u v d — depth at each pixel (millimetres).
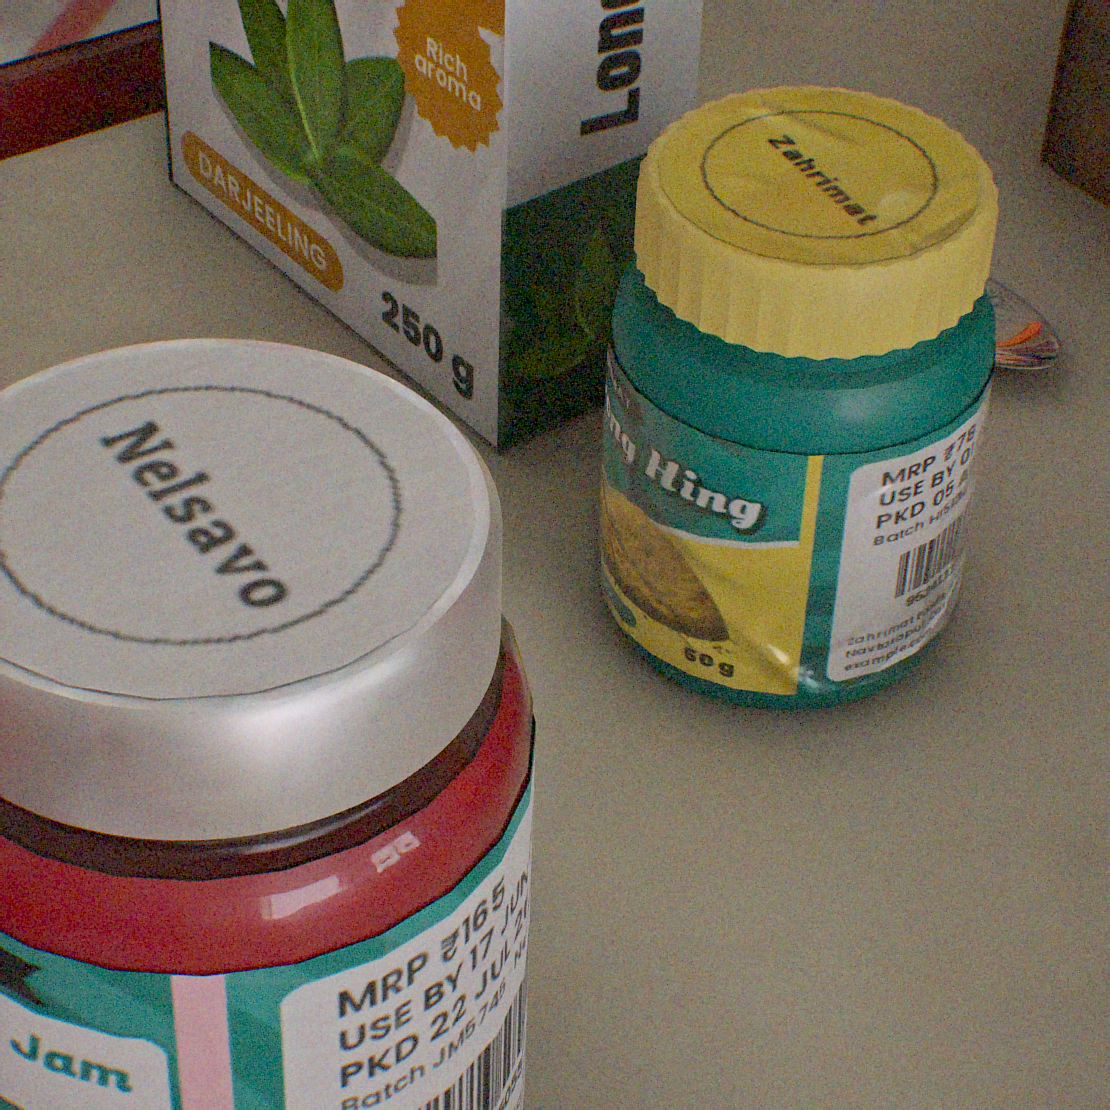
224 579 317
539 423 538
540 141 497
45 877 317
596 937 445
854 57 650
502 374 524
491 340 522
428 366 545
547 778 471
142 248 586
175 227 592
